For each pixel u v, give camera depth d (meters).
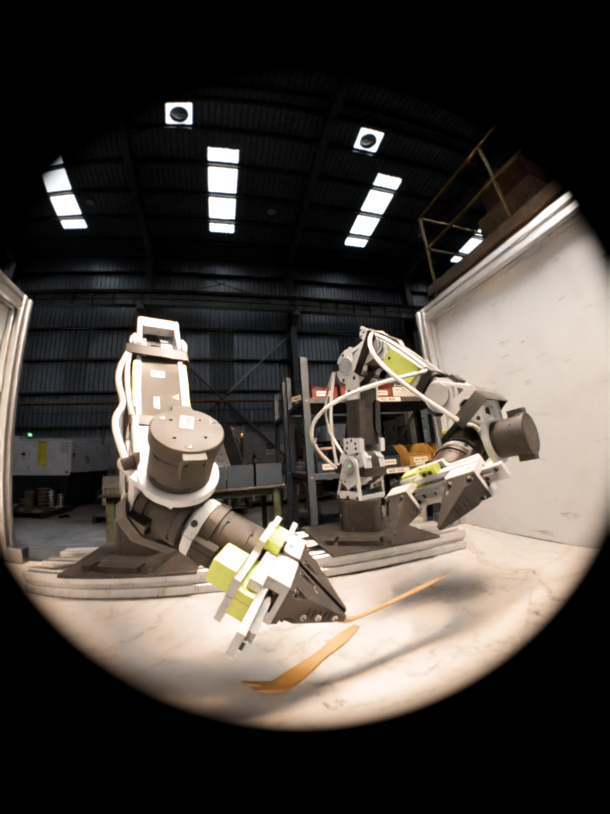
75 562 0.487
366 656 0.282
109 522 1.447
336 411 1.923
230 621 0.373
